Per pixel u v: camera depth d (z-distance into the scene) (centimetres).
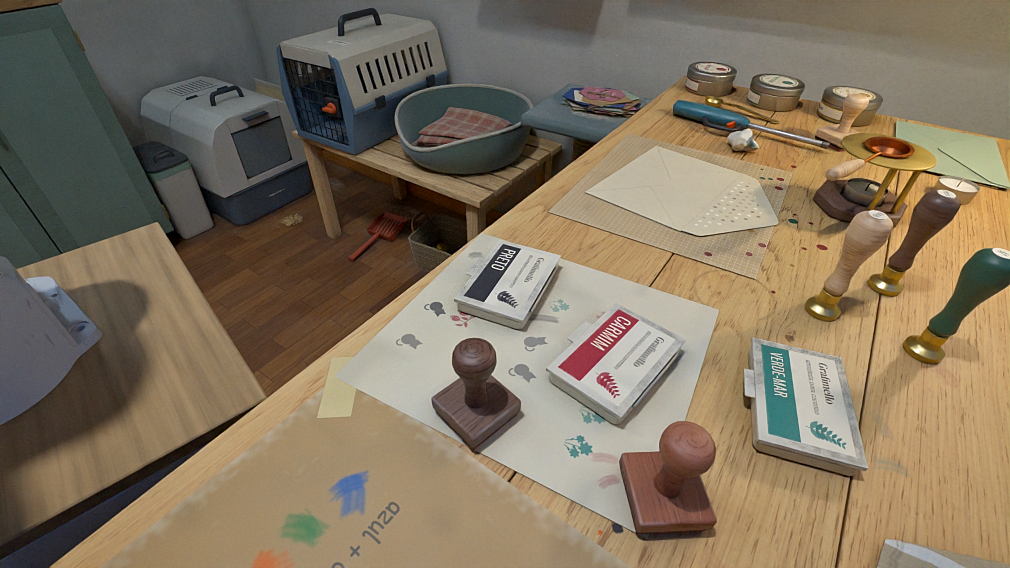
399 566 24.9
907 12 88.7
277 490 28.0
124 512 27.0
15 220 131.1
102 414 42.6
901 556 24.7
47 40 122.8
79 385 45.0
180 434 41.1
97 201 145.3
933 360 35.0
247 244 174.5
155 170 158.0
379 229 181.9
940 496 27.8
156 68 182.5
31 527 35.2
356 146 137.2
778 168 58.7
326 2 172.7
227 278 160.0
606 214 50.5
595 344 34.7
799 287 41.9
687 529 25.5
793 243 46.8
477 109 150.7
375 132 141.0
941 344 34.7
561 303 40.1
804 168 58.7
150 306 53.2
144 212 157.2
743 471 29.0
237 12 198.3
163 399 43.8
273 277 160.4
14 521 35.4
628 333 35.6
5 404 41.5
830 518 26.9
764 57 105.6
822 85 102.2
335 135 147.2
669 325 38.2
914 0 87.3
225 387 44.9
